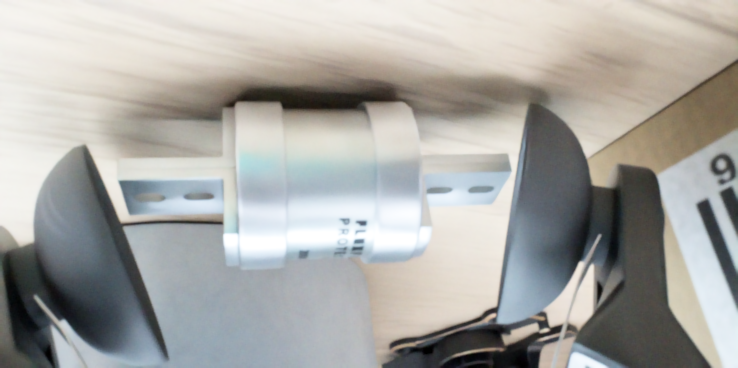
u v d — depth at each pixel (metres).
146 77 0.113
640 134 0.143
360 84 0.121
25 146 0.125
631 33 0.118
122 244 0.136
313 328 0.161
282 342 0.153
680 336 0.093
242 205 0.105
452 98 0.128
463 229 0.180
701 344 0.124
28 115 0.118
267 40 0.108
